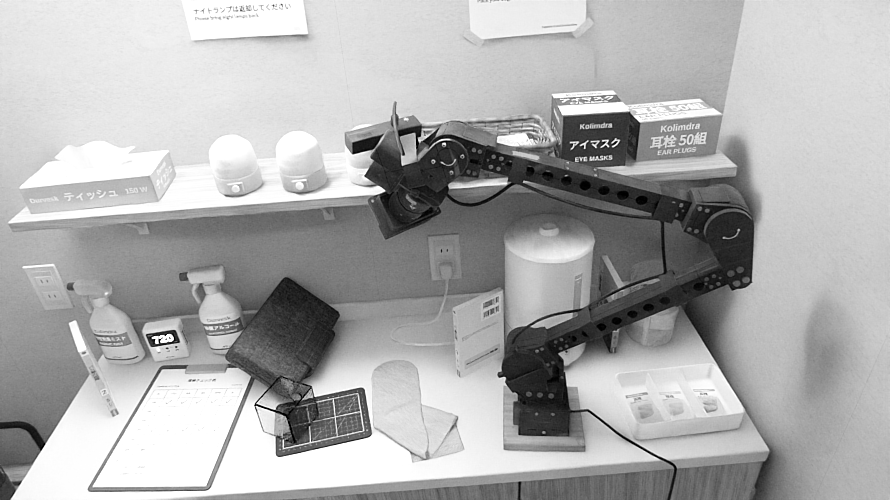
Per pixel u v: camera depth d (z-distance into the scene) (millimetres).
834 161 868
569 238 1138
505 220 1302
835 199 872
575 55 1117
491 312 1192
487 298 1168
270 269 1344
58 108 1126
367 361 1290
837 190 866
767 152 1043
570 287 1133
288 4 1044
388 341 1341
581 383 1196
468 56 1110
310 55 1096
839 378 893
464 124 855
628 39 1105
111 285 1348
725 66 1140
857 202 826
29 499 1041
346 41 1085
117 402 1231
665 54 1123
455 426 1121
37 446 1621
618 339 1298
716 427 1064
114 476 1070
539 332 1012
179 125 1155
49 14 1037
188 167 1183
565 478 1054
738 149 1143
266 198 1044
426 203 875
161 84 1111
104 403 1231
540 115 1134
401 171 856
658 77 1146
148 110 1137
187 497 1030
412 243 1323
